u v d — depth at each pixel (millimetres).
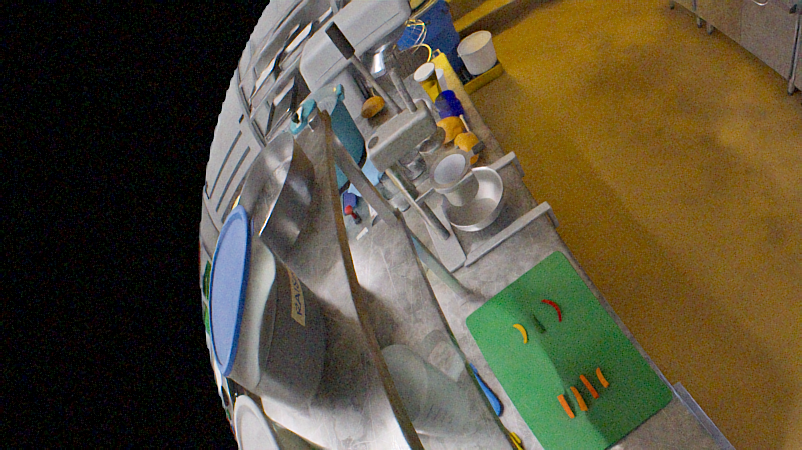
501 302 1102
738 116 2522
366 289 733
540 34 2938
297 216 421
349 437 325
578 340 1059
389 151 836
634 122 2521
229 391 961
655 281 2117
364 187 683
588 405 994
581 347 1052
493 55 2629
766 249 2172
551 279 1126
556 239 1190
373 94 1720
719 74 2673
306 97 1931
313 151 491
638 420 979
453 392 654
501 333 1067
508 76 2755
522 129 2537
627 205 2290
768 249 2172
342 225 451
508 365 1033
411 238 805
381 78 1830
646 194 2315
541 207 1219
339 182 1274
